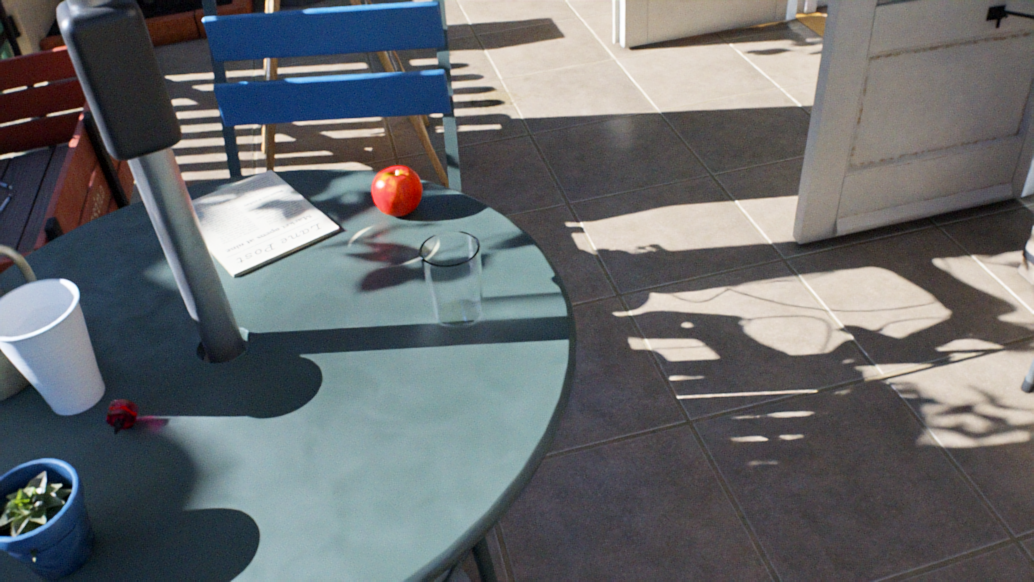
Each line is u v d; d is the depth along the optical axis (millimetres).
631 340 2000
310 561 741
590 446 1759
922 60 1978
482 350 936
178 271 878
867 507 1600
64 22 692
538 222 2411
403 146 2807
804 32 3310
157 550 759
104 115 741
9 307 867
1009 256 2154
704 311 2065
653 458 1722
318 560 741
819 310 2041
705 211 2399
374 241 1115
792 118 2782
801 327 1998
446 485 795
